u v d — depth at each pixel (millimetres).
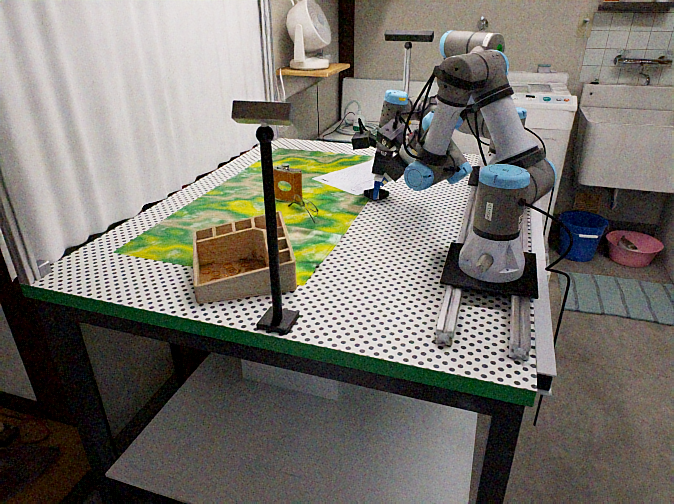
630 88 2633
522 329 837
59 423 1392
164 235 1232
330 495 1226
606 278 2592
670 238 2695
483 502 892
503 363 798
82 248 1172
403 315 919
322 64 2211
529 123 2271
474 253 961
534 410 1785
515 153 974
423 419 1444
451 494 1226
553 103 2210
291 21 2124
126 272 1069
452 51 1353
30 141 1024
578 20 2610
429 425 1424
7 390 1414
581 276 2612
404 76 1762
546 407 1797
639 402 1817
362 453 1338
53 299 1018
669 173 2403
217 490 1240
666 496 1476
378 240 1202
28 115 1021
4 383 1402
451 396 810
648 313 2303
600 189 2942
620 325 2240
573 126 2839
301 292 993
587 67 2690
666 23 2500
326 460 1318
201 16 1526
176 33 1424
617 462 1584
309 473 1283
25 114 1011
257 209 1379
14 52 972
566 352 2073
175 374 1803
